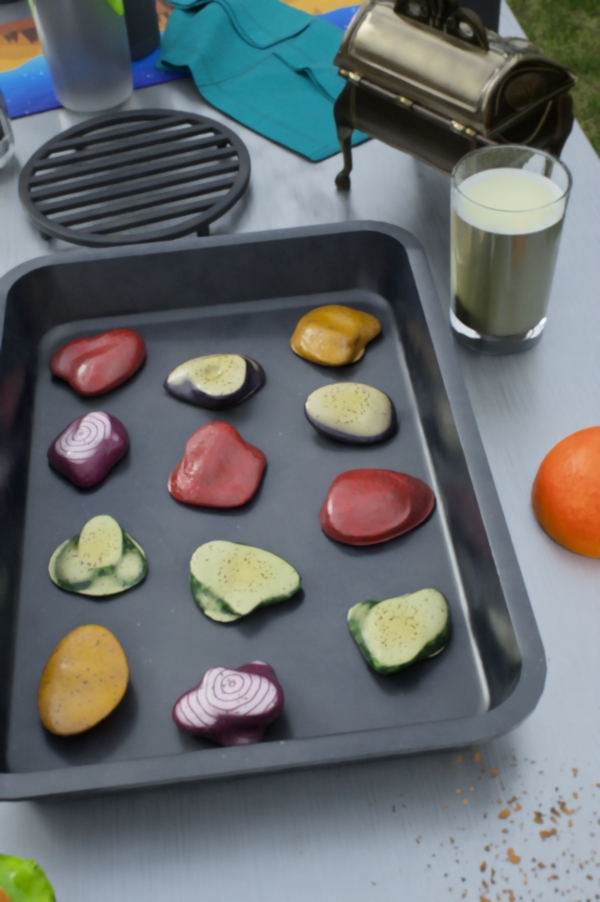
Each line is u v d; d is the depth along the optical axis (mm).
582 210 807
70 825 512
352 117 791
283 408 686
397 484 625
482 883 482
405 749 475
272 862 495
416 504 619
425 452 652
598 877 481
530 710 483
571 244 781
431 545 607
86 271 725
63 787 472
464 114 700
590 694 541
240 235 729
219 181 830
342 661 561
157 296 742
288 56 971
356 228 726
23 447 667
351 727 536
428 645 552
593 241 782
